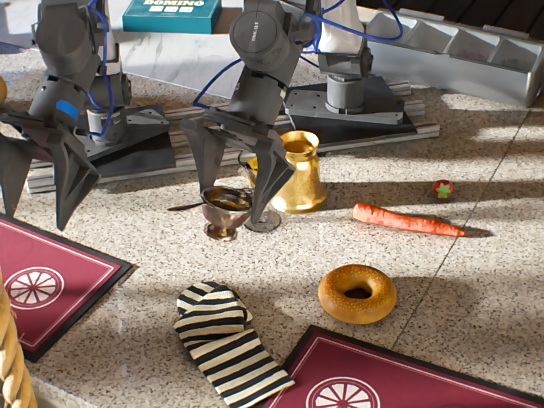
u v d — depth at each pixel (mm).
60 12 1006
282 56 1019
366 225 1387
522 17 4103
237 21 999
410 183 1471
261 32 990
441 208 1417
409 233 1370
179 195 1457
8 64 1832
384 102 1603
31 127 1005
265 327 1217
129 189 1473
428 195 1445
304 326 1218
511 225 1380
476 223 1385
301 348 1181
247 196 1107
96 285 1283
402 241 1355
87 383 1140
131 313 1242
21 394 724
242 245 1355
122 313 1243
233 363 1161
